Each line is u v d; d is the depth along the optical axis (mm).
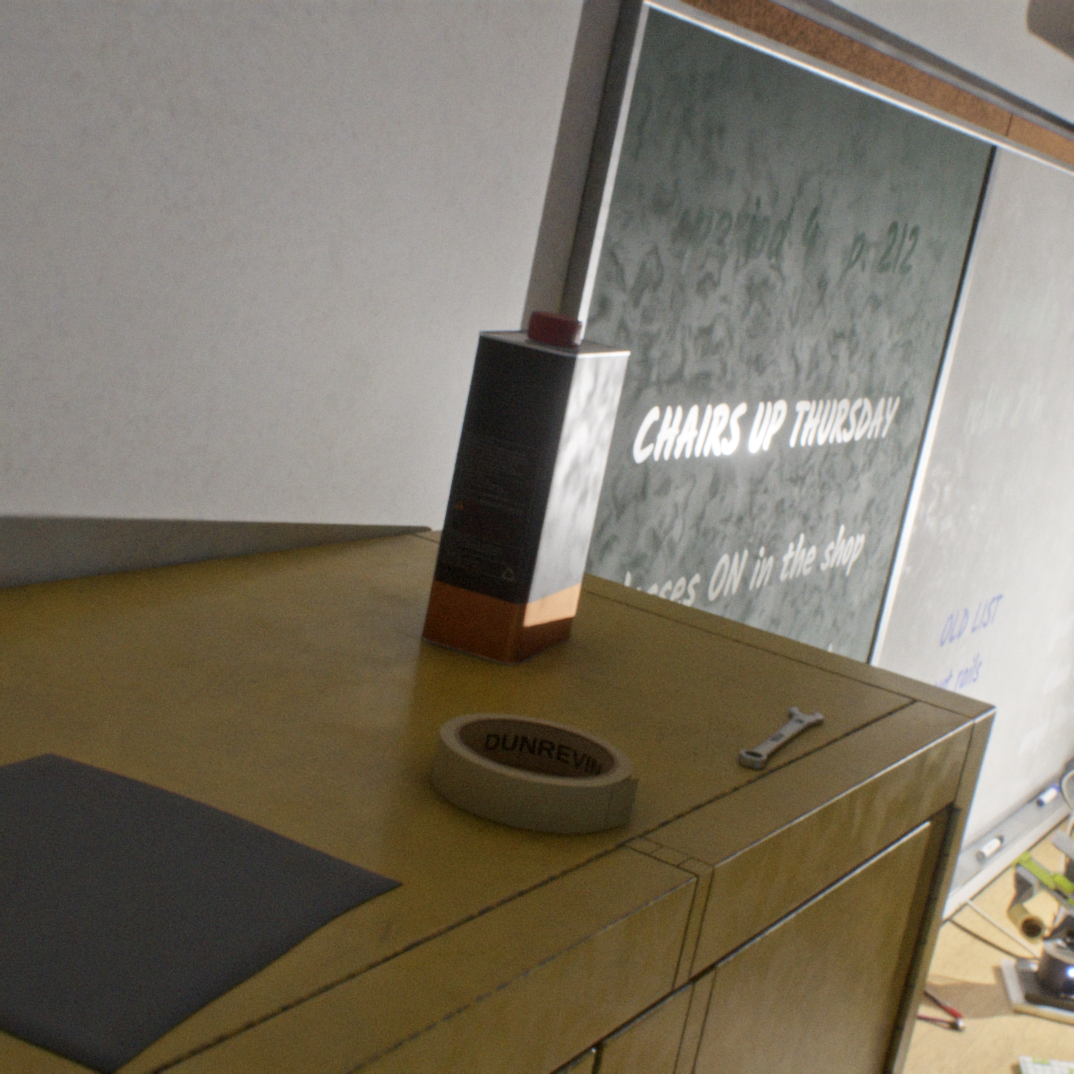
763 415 1885
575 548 1111
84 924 628
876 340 2120
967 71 2179
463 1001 628
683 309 1652
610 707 1016
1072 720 3805
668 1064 823
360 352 1259
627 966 746
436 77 1248
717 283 1699
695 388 1721
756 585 2002
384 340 1280
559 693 1024
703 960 826
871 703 1138
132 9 988
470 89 1287
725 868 817
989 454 2680
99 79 981
